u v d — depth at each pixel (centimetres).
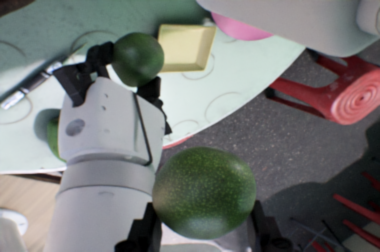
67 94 35.3
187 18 53.2
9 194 66.2
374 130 269.0
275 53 66.2
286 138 221.1
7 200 66.8
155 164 37.4
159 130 40.3
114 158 33.2
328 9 16.9
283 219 291.4
